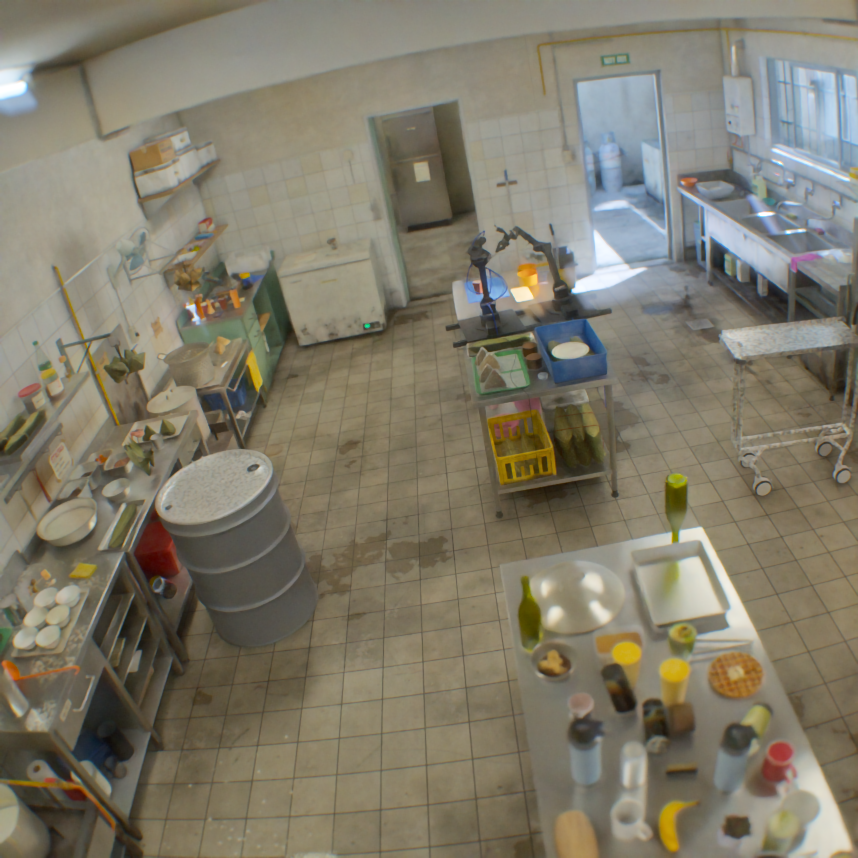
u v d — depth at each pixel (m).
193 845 2.653
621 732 1.958
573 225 7.185
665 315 6.268
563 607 2.376
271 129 6.575
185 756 3.089
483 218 7.124
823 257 4.501
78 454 3.963
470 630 3.521
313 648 3.598
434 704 3.160
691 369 5.349
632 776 1.748
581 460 4.194
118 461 3.935
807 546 3.512
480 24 2.071
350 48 2.096
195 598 4.096
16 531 3.212
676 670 1.928
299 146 6.677
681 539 2.613
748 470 4.166
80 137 2.176
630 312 6.452
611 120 10.086
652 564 2.532
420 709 3.149
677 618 2.287
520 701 3.086
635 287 6.952
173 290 5.855
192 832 2.712
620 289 6.971
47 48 1.437
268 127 6.563
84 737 2.928
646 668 2.140
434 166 9.682
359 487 4.808
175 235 6.062
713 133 6.697
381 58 2.118
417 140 9.487
